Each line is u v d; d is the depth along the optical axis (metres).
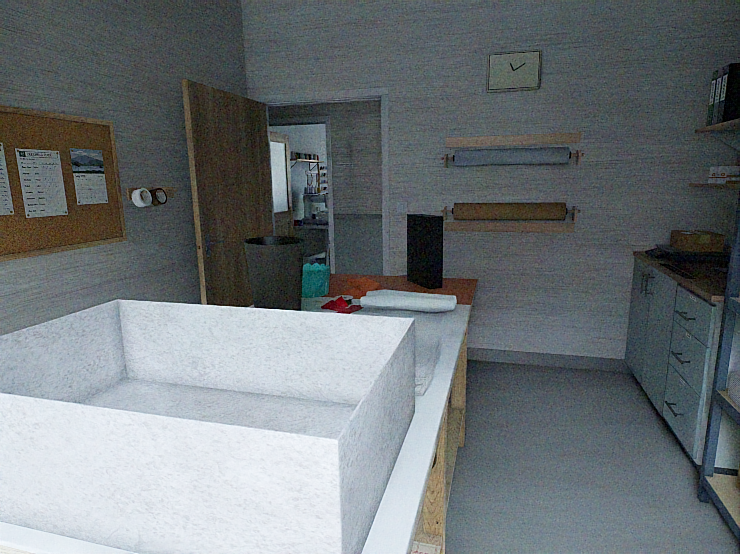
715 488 1.957
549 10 3.129
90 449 0.647
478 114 3.372
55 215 2.199
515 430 2.676
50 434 0.662
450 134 3.450
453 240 3.595
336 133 5.016
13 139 1.999
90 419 0.636
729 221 3.075
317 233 7.890
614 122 3.156
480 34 3.267
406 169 3.584
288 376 1.119
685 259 2.783
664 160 3.123
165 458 0.614
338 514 0.559
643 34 3.017
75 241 2.309
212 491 0.604
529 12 3.162
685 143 3.072
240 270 3.501
